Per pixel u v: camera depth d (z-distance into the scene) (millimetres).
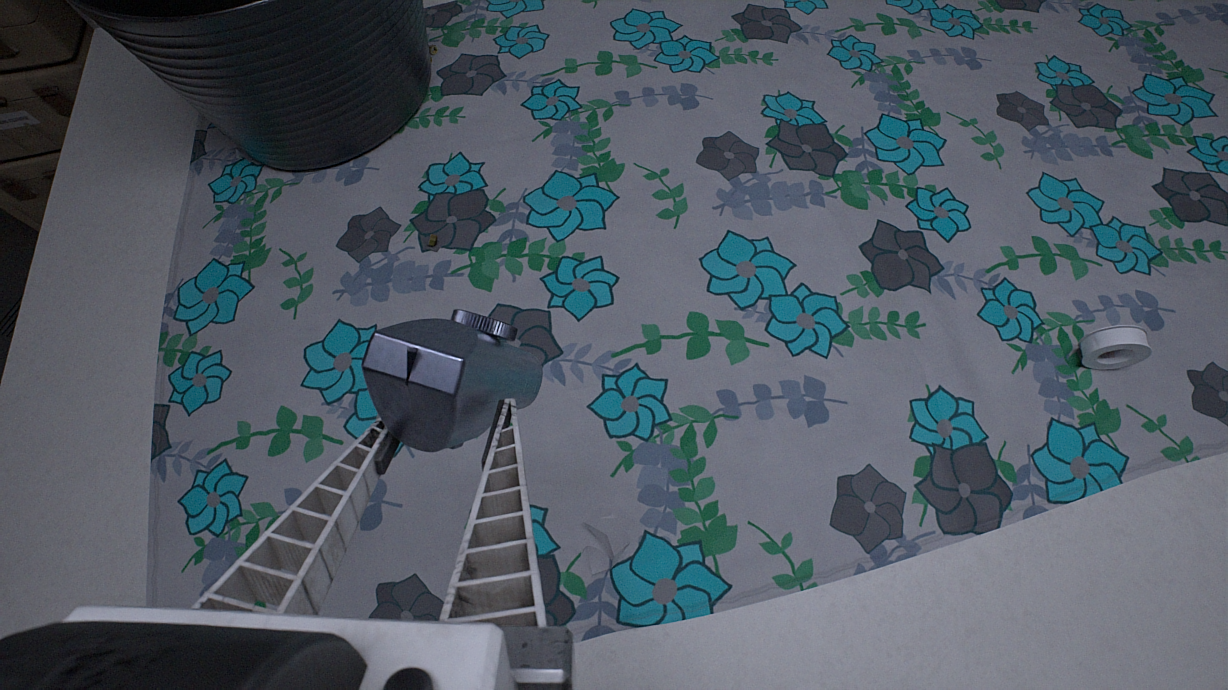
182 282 599
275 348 560
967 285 562
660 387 530
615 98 678
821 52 705
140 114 717
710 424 514
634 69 698
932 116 656
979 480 482
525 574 119
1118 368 519
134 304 591
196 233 626
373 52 547
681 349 544
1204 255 569
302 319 572
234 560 478
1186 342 528
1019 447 494
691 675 435
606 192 618
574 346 549
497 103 682
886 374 526
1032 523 467
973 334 540
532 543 128
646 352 544
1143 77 680
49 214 652
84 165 683
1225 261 565
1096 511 468
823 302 559
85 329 581
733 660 438
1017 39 713
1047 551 457
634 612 448
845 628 443
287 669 53
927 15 735
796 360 536
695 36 721
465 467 506
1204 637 425
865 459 496
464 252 596
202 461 515
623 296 568
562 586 465
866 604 450
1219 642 423
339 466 153
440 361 140
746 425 513
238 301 585
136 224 638
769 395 523
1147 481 476
